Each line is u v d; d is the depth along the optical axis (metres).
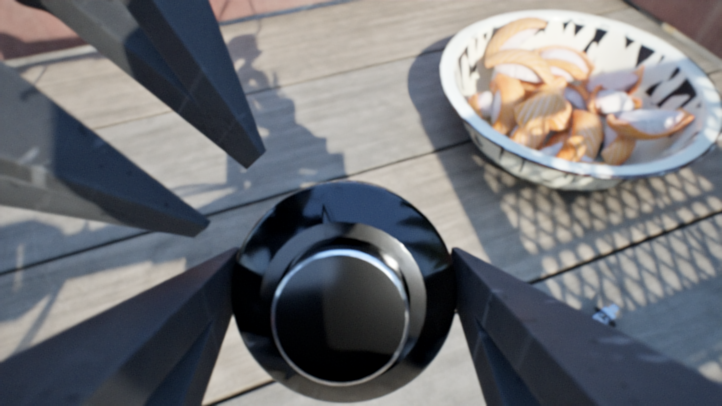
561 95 0.500
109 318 0.068
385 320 0.078
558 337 0.065
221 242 0.474
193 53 0.083
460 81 0.554
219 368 0.390
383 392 0.094
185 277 0.084
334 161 0.551
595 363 0.059
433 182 0.528
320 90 0.642
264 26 0.756
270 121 0.599
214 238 0.478
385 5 0.800
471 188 0.521
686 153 0.427
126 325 0.066
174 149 0.566
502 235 0.478
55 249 0.470
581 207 0.502
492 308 0.081
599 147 0.560
